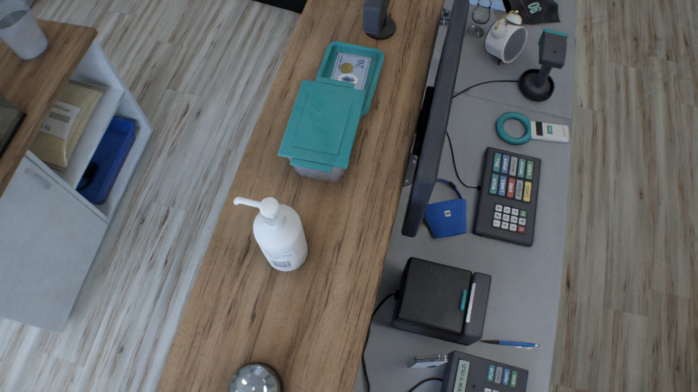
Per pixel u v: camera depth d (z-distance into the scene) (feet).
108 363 5.762
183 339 2.523
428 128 2.819
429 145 2.762
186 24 8.111
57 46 4.918
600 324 5.974
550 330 3.616
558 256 3.869
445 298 3.317
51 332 5.908
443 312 3.276
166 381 2.428
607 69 7.728
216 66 7.709
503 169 4.102
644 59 7.839
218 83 7.563
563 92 4.562
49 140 5.334
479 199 4.011
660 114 7.358
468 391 3.256
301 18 3.476
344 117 2.733
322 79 2.855
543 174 4.185
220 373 2.451
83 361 5.764
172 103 7.408
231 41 7.931
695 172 6.914
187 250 6.405
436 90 2.934
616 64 7.778
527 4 5.028
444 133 2.807
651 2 8.441
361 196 2.879
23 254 4.771
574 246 6.427
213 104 7.394
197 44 7.913
